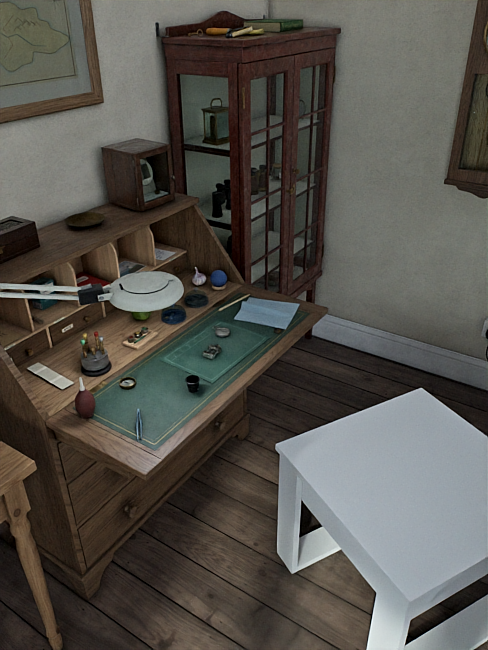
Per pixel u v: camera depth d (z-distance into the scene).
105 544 1.868
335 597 1.862
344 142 2.688
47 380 1.625
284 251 2.606
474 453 1.707
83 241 1.755
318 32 2.292
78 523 1.716
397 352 3.008
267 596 1.868
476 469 1.650
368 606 1.833
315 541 2.019
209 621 1.795
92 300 1.371
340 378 2.911
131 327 1.889
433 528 1.472
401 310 2.908
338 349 3.146
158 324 1.904
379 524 1.485
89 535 1.782
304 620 1.795
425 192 2.576
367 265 2.905
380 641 1.489
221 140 2.245
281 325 1.886
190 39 2.007
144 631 1.770
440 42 2.280
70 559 1.805
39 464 1.619
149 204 1.990
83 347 1.622
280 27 2.218
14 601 1.862
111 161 1.957
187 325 1.897
